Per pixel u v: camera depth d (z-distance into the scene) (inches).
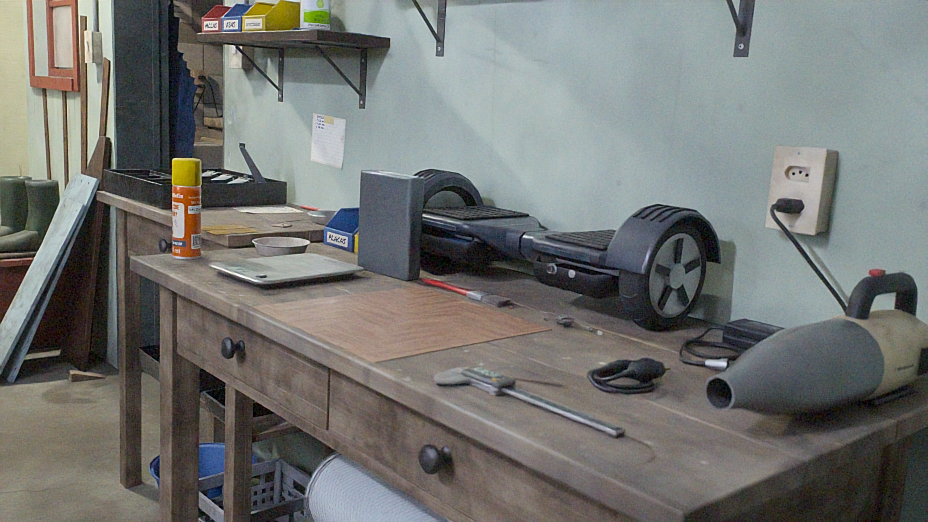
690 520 28.03
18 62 157.67
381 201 60.38
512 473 36.36
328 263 60.54
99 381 128.58
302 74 87.52
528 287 59.93
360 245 62.33
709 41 52.34
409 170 75.45
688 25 53.35
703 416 36.60
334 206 84.91
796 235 49.08
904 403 39.97
